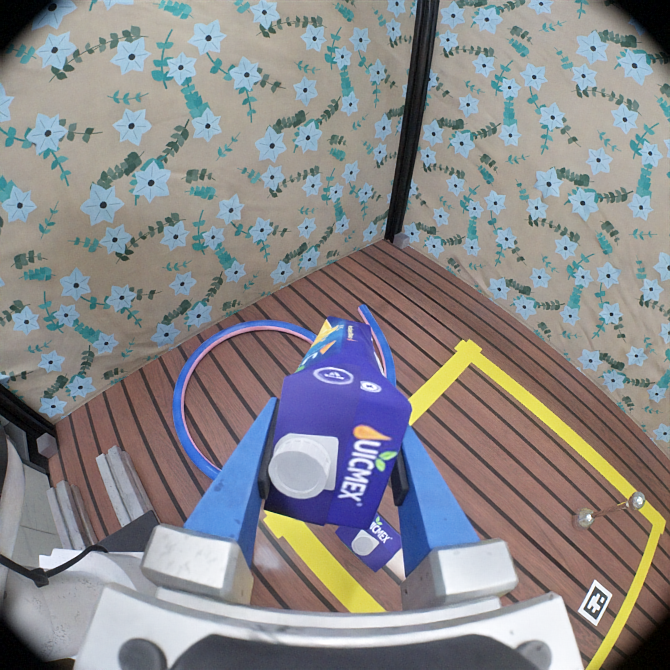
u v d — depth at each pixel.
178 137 0.287
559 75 0.260
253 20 0.229
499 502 0.346
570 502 0.332
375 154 0.524
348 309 0.569
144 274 0.374
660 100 0.161
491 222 0.513
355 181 0.541
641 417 0.393
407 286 0.619
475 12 0.276
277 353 0.498
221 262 0.460
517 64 0.297
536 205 0.422
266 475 0.069
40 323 0.285
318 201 0.515
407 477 0.071
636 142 0.229
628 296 0.352
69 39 0.122
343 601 0.270
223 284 0.491
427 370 0.487
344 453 0.075
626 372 0.401
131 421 0.400
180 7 0.170
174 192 0.332
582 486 0.346
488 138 0.421
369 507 0.079
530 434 0.411
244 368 0.476
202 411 0.423
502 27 0.267
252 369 0.476
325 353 0.111
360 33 0.316
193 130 0.293
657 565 0.221
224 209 0.402
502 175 0.442
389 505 0.350
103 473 0.307
